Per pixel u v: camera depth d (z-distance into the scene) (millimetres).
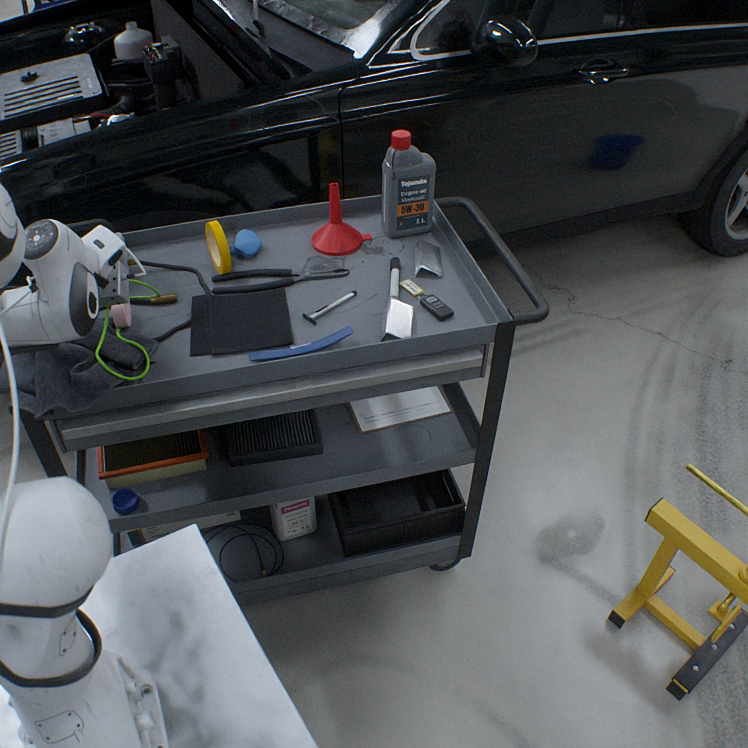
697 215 2882
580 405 2396
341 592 1879
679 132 2404
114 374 1166
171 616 885
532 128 2120
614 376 2503
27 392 1141
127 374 1218
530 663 1722
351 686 1680
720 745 1521
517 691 1666
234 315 1349
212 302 1372
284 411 1293
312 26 1951
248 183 1849
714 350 2615
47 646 580
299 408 1298
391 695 1663
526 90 2023
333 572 1698
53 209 1654
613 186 2449
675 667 1691
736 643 1729
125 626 870
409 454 1556
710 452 2237
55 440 2253
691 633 1725
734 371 2528
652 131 2343
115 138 1641
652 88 2220
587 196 2432
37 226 975
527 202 2319
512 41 1718
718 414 2364
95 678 685
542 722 1602
